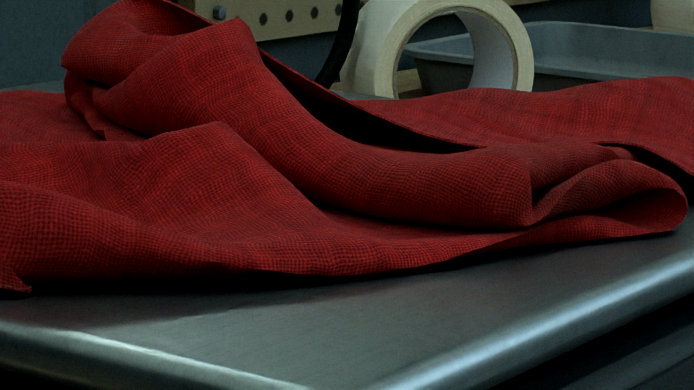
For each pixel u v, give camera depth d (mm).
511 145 461
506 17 917
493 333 385
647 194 481
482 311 399
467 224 452
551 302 408
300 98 567
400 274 427
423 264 427
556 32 1260
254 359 359
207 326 379
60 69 989
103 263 397
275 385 346
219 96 490
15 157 473
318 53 1186
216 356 359
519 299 409
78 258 395
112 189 456
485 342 380
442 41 1142
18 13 957
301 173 470
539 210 451
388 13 906
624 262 446
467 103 560
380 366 357
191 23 556
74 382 370
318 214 434
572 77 1050
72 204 397
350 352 366
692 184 542
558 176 472
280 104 484
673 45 1225
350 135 577
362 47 911
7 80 958
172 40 528
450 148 552
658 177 471
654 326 461
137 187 453
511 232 446
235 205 440
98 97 525
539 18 1423
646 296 437
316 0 1143
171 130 503
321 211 471
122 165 456
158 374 358
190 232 434
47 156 472
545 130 554
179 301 397
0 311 384
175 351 362
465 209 447
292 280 417
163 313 387
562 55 1259
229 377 351
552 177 465
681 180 547
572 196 453
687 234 478
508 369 385
